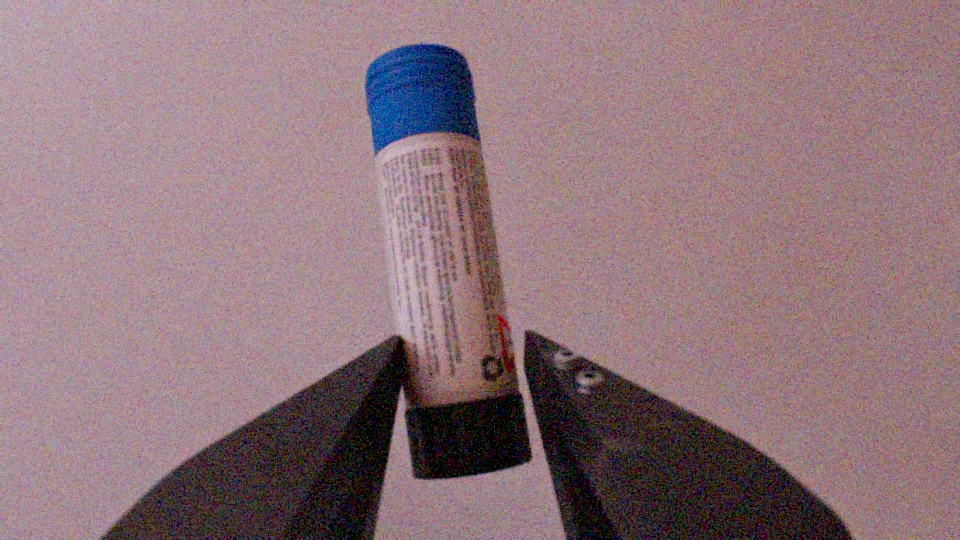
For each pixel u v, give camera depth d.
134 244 0.257
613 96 0.321
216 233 0.264
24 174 0.264
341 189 0.280
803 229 0.301
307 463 0.076
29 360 0.231
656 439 0.080
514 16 0.337
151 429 0.227
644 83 0.328
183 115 0.287
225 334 0.246
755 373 0.265
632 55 0.336
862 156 0.327
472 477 0.234
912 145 0.336
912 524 0.244
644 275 0.279
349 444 0.088
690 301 0.276
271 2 0.323
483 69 0.318
